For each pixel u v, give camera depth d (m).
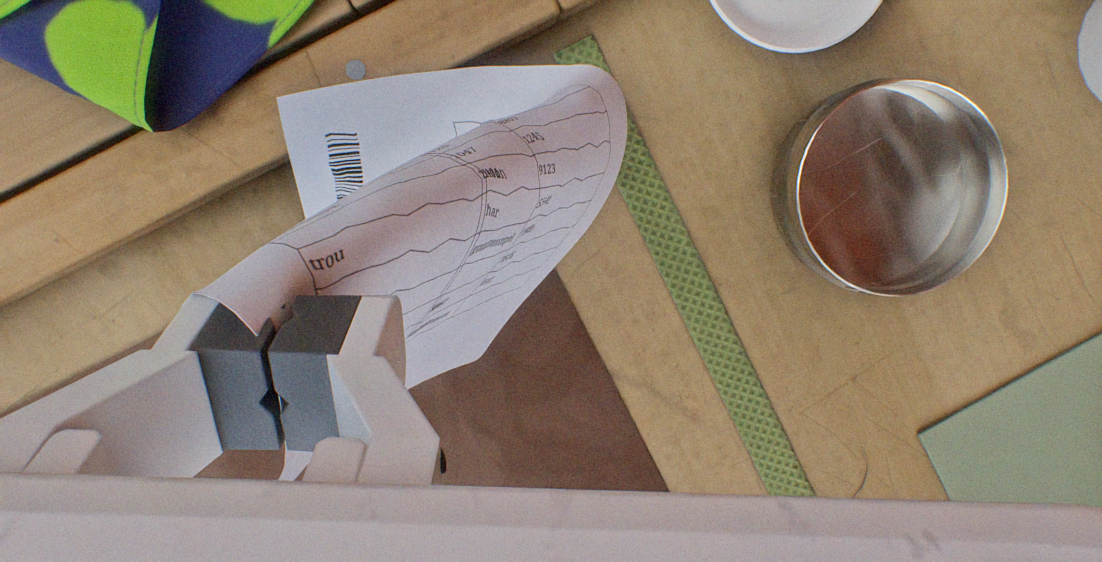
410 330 0.184
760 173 0.278
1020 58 0.278
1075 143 0.284
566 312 0.279
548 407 0.284
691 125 0.274
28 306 0.268
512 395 0.282
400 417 0.098
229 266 0.271
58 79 0.225
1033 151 0.283
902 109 0.276
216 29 0.237
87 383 0.103
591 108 0.220
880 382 0.291
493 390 0.281
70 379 0.272
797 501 0.079
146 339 0.271
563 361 0.282
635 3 0.268
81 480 0.079
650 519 0.076
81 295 0.269
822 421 0.292
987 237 0.260
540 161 0.194
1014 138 0.282
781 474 0.293
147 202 0.247
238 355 0.111
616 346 0.283
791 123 0.276
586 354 0.282
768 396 0.289
